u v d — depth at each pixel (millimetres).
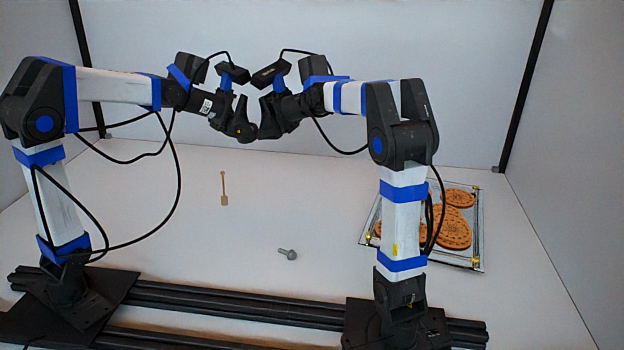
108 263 1028
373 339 787
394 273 707
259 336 855
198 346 790
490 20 1268
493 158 1473
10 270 999
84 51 1466
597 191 905
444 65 1347
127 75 798
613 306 818
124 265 1023
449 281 1006
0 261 1024
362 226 1186
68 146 1454
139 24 1416
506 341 861
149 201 1265
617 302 807
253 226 1172
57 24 1352
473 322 849
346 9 1307
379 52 1355
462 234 1122
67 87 687
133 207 1236
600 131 915
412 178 661
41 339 780
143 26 1417
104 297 871
